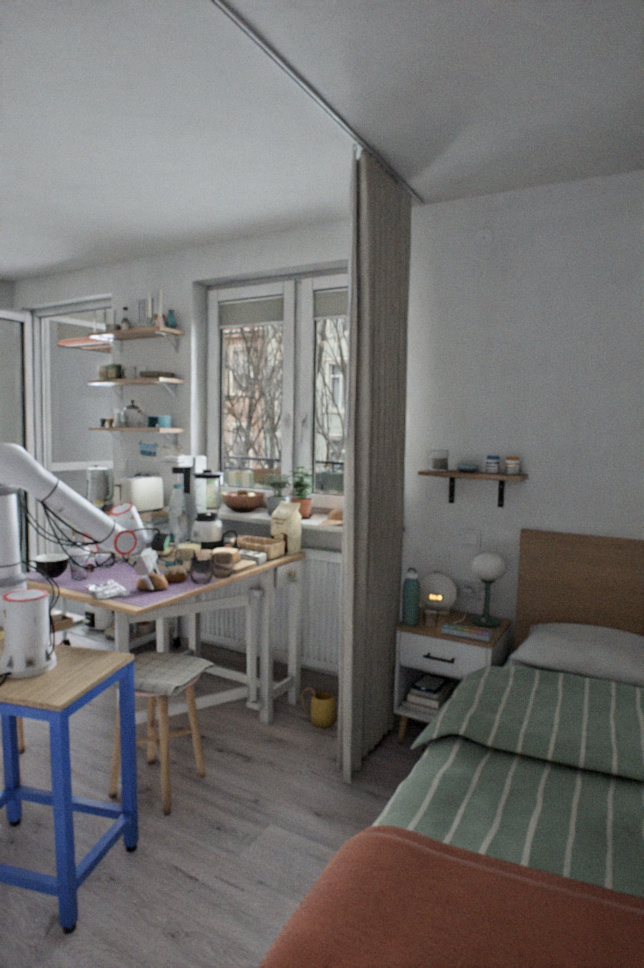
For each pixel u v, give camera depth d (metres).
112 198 2.561
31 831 1.856
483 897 0.973
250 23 1.414
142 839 1.841
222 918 1.541
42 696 1.453
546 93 1.684
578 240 2.290
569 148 2.015
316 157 2.144
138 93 1.730
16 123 1.903
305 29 1.434
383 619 2.358
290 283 3.078
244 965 1.400
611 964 0.841
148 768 2.237
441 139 1.985
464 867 1.043
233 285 3.288
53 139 2.017
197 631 3.077
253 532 3.191
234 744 2.429
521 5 1.325
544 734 1.469
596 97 1.692
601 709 1.615
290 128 1.934
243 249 3.092
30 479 1.563
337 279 2.940
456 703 1.641
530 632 2.284
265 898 1.615
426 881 1.008
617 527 2.296
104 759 2.288
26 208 2.681
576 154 2.057
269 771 2.240
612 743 1.434
